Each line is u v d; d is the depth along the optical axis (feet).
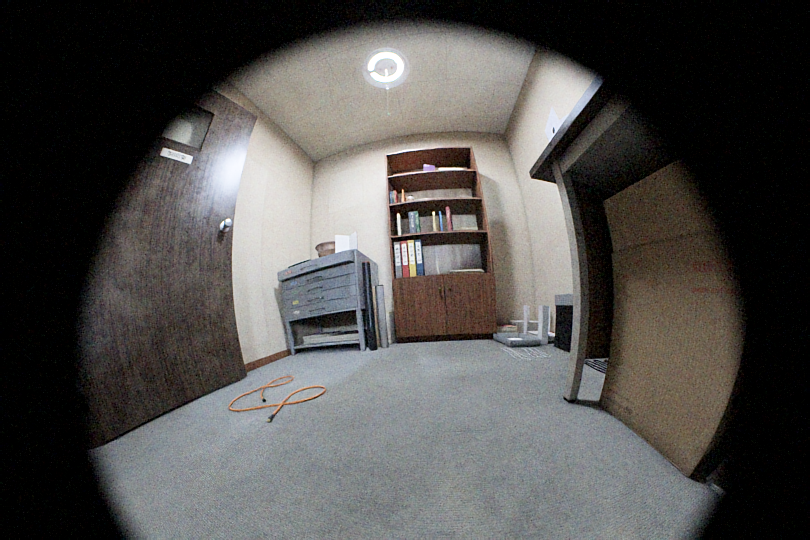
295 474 0.868
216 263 1.990
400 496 0.768
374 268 5.175
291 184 3.792
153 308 1.043
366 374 2.678
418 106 2.568
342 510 0.675
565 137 0.489
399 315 4.798
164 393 1.263
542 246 4.050
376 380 2.407
